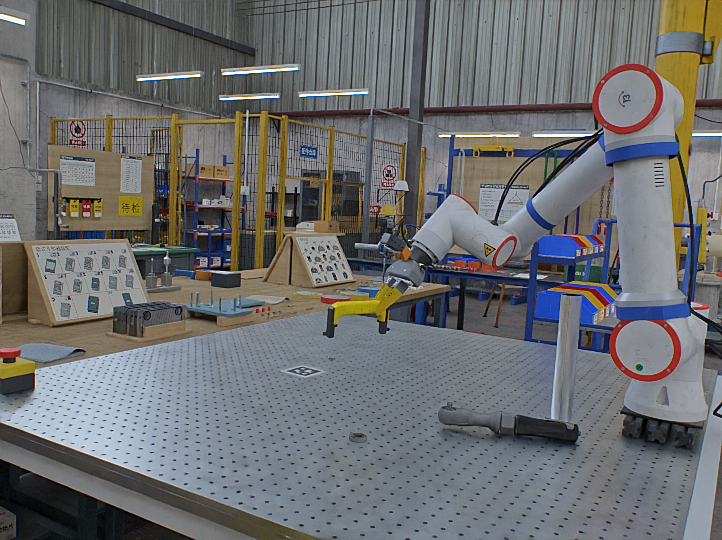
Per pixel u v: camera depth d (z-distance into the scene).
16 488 2.342
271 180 11.880
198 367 1.559
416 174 9.697
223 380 1.461
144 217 5.560
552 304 2.643
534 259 2.643
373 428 1.201
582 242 2.816
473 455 1.096
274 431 1.159
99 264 2.584
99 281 2.549
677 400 1.223
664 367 1.102
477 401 1.404
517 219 1.428
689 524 0.895
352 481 0.968
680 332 1.108
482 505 0.912
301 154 7.523
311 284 3.709
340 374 1.564
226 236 11.849
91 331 2.292
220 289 3.482
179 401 1.297
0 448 1.158
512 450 1.128
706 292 4.403
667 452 1.158
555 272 5.436
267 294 3.392
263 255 7.238
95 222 5.147
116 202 5.299
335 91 9.655
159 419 1.188
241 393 1.372
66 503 2.251
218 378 1.475
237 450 1.063
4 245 2.328
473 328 7.164
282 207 7.285
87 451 1.027
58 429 1.113
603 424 1.295
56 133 8.779
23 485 2.368
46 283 2.361
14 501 2.369
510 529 0.848
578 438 1.206
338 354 1.768
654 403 1.236
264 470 0.991
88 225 5.095
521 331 7.138
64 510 2.201
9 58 4.494
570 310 1.276
